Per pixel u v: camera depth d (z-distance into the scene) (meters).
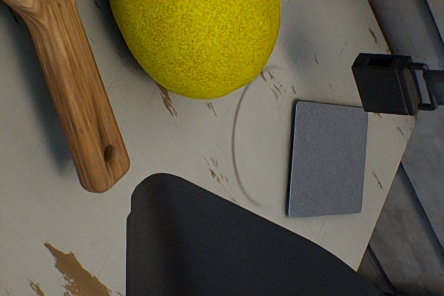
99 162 0.440
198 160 0.554
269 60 0.605
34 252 0.458
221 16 0.450
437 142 0.817
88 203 0.485
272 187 0.617
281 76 0.617
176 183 0.055
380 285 1.054
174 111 0.534
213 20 0.449
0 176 0.439
